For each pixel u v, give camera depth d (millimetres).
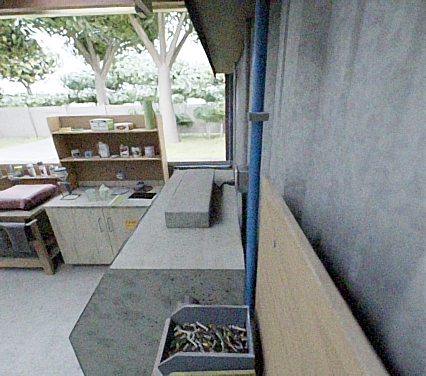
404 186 172
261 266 427
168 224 775
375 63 203
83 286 2424
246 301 626
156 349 728
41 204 2483
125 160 2492
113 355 748
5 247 2293
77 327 699
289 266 240
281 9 530
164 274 602
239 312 493
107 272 606
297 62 332
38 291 2373
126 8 2459
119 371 782
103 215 2360
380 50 197
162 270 597
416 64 160
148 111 2322
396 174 179
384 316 194
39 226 3153
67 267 2711
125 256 646
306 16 306
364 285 222
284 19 487
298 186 389
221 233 746
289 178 397
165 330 515
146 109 2312
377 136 194
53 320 2052
